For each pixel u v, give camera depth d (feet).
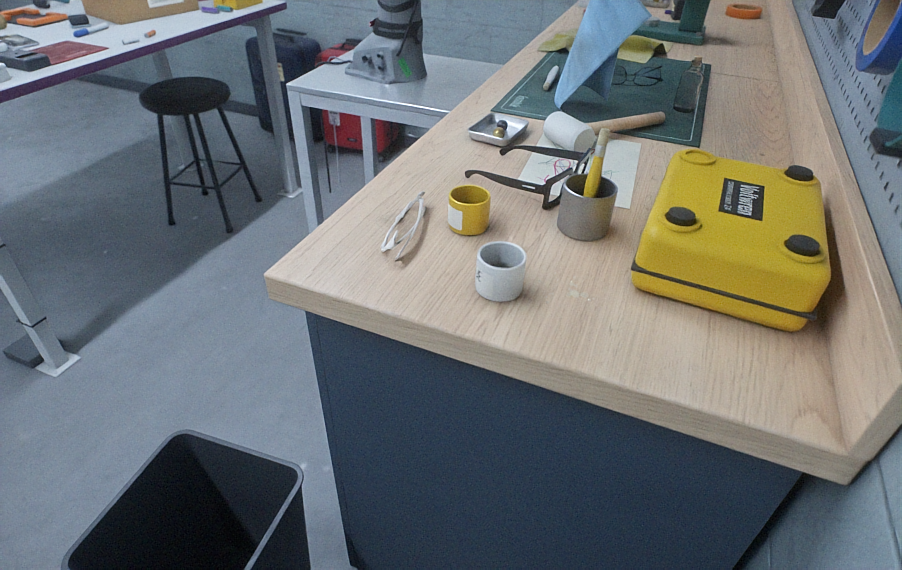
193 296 6.555
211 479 3.712
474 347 1.867
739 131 3.303
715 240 1.849
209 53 10.567
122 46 5.322
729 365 1.774
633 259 2.036
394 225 2.285
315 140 10.133
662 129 3.278
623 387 1.704
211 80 7.187
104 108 11.139
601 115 3.435
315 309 2.099
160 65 8.099
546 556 2.686
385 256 2.211
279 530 3.119
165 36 5.632
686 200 2.055
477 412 2.270
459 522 2.837
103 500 4.495
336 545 4.245
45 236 7.485
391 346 2.251
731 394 1.678
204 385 5.477
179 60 10.963
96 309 6.336
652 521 2.216
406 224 2.403
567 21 5.399
